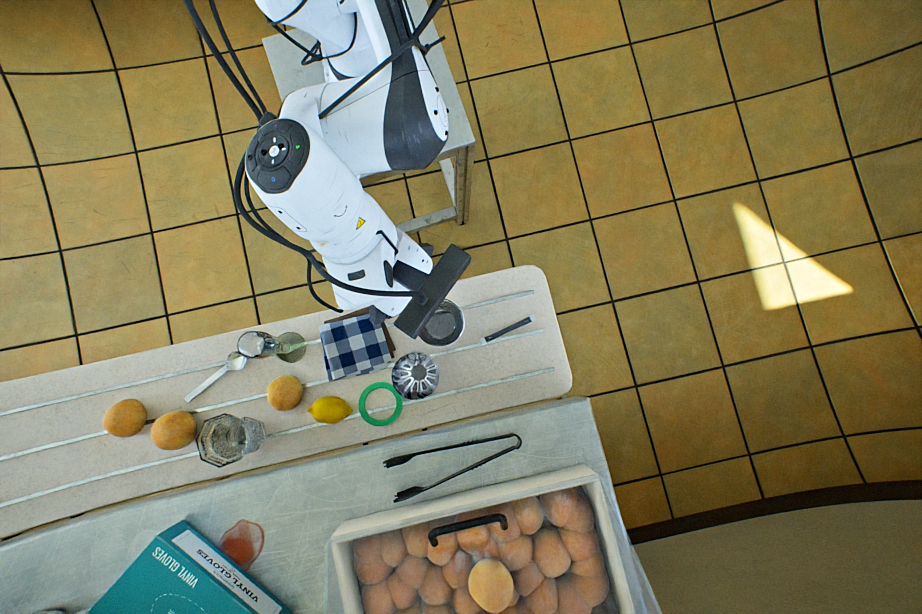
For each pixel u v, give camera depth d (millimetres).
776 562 1331
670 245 1790
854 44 1858
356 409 907
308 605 815
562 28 1874
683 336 1756
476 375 913
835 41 1860
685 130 1833
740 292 1771
